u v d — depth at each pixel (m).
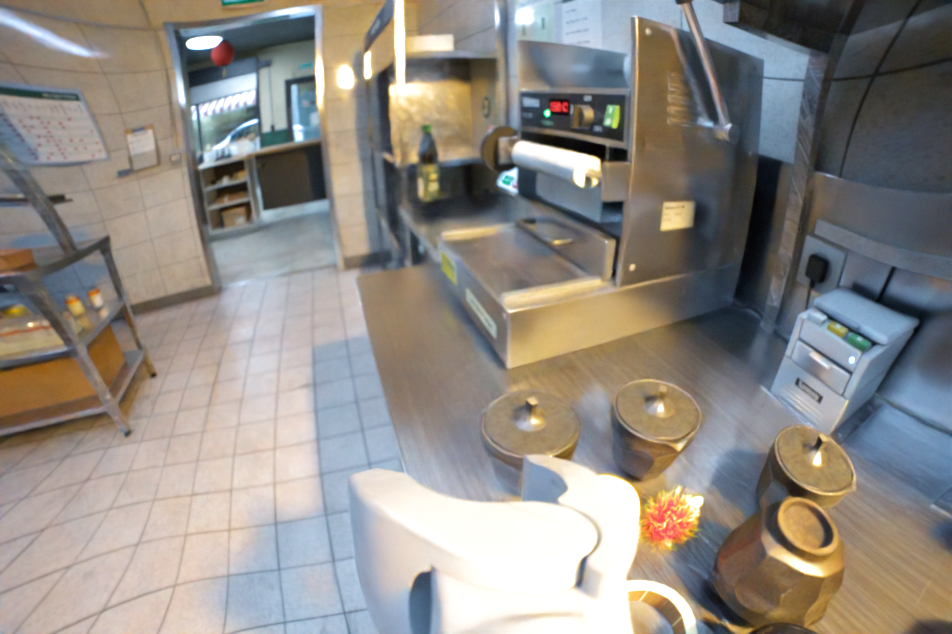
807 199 0.512
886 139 0.402
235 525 1.187
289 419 1.720
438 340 0.637
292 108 7.155
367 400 1.852
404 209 1.427
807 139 0.466
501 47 1.424
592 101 0.515
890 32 0.384
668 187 0.513
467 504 0.138
